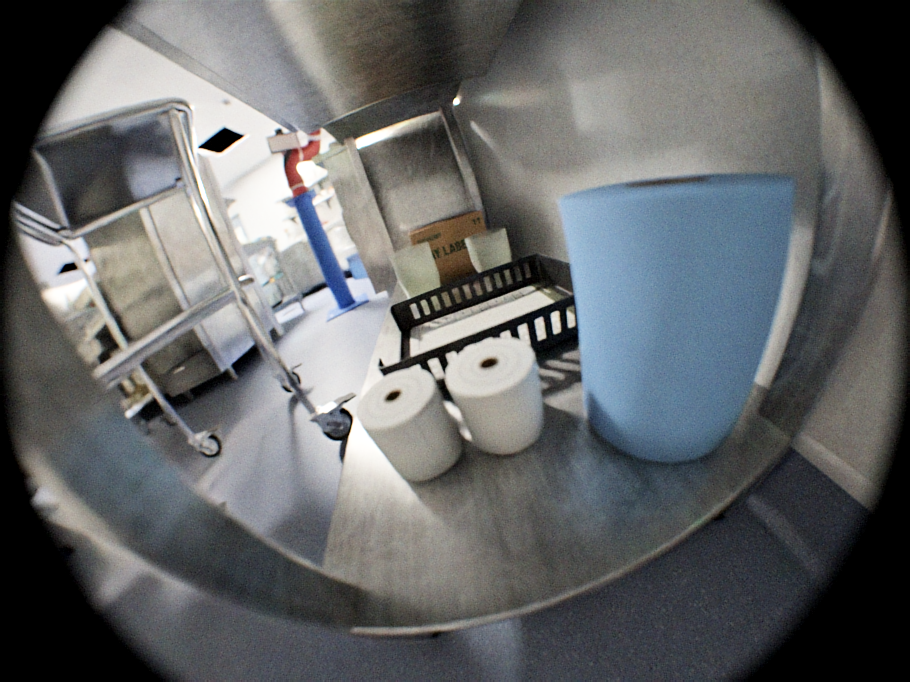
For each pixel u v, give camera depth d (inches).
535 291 20.11
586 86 10.49
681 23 3.96
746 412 5.43
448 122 33.92
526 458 8.18
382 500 8.19
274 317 77.82
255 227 143.80
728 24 2.72
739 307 3.22
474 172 42.20
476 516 6.80
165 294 38.42
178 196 41.24
